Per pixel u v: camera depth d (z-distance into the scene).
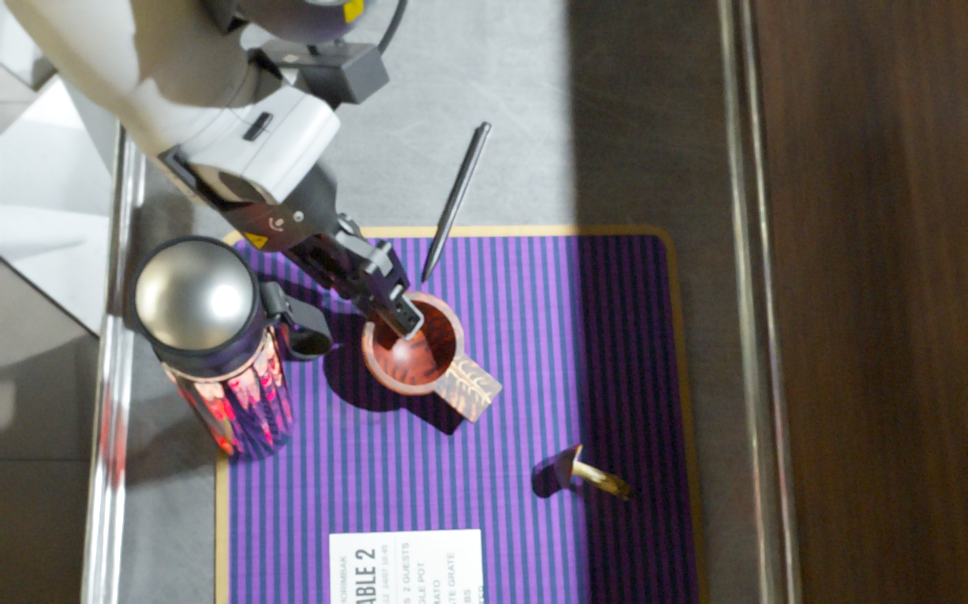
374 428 0.796
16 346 1.654
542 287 0.832
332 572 0.768
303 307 0.624
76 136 1.727
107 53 0.567
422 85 0.867
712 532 0.802
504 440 0.802
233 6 0.537
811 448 1.077
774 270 0.773
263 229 0.672
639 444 0.809
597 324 0.829
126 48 0.567
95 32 0.559
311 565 0.769
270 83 0.623
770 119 1.200
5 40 1.012
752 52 0.813
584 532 0.791
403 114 0.859
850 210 0.994
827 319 1.042
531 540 0.786
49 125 1.728
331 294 0.817
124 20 0.560
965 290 0.798
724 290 0.847
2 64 1.007
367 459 0.790
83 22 0.554
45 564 1.583
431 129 0.858
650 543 0.793
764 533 0.799
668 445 0.811
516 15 0.888
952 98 0.819
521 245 0.839
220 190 0.631
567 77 0.879
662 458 0.808
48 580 1.578
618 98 0.878
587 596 0.780
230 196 0.633
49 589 1.575
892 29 0.917
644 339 0.829
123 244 0.800
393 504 0.784
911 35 0.884
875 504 0.938
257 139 0.605
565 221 0.850
